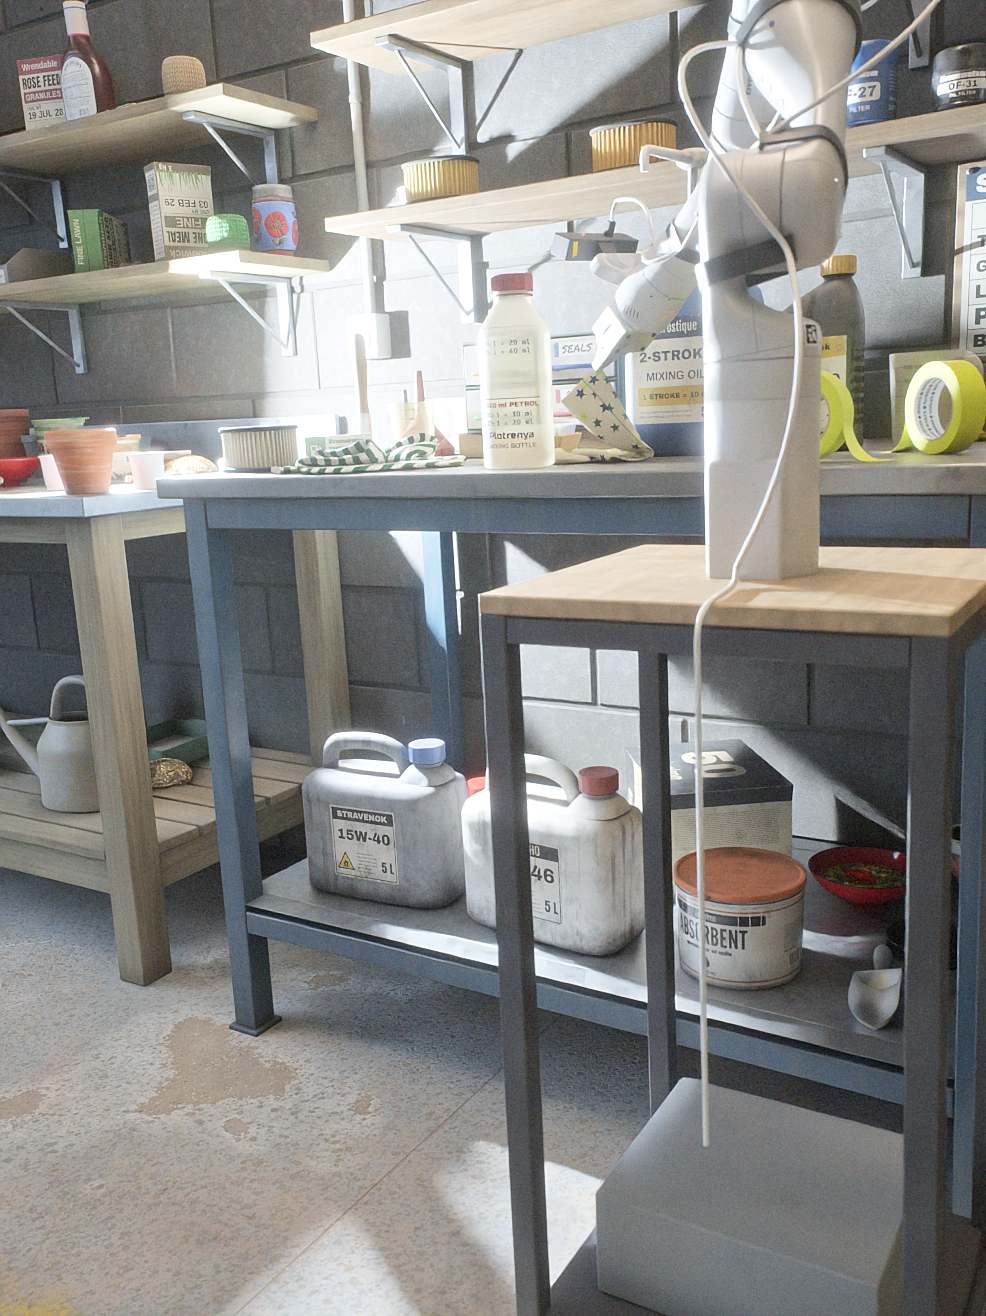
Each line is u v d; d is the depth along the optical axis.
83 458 1.946
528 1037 1.032
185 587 2.736
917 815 0.816
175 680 2.817
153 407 2.673
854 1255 1.006
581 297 2.066
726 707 2.073
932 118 1.495
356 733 1.866
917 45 1.687
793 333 0.926
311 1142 1.622
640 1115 1.643
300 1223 1.463
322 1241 1.429
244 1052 1.859
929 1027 0.843
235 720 1.820
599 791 1.608
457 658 2.318
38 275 2.565
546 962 1.618
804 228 0.903
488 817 1.681
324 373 2.397
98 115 2.242
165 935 2.121
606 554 2.139
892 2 1.722
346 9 2.175
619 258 1.456
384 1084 1.750
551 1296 1.116
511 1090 1.047
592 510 1.401
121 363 2.699
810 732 2.003
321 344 2.386
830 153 0.907
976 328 1.733
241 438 1.769
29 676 3.111
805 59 0.955
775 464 0.937
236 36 2.347
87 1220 1.493
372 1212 1.475
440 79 2.127
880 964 1.513
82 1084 1.797
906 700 1.905
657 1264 1.077
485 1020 1.915
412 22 1.865
